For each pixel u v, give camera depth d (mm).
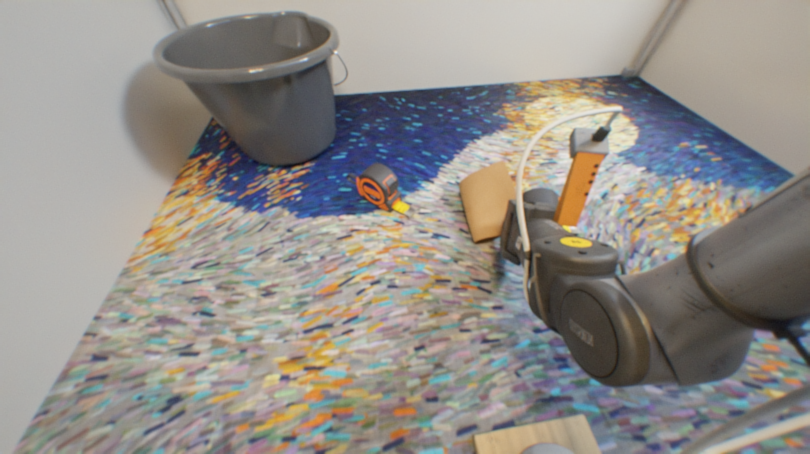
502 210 508
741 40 714
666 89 904
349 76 869
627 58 959
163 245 522
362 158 691
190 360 395
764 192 613
